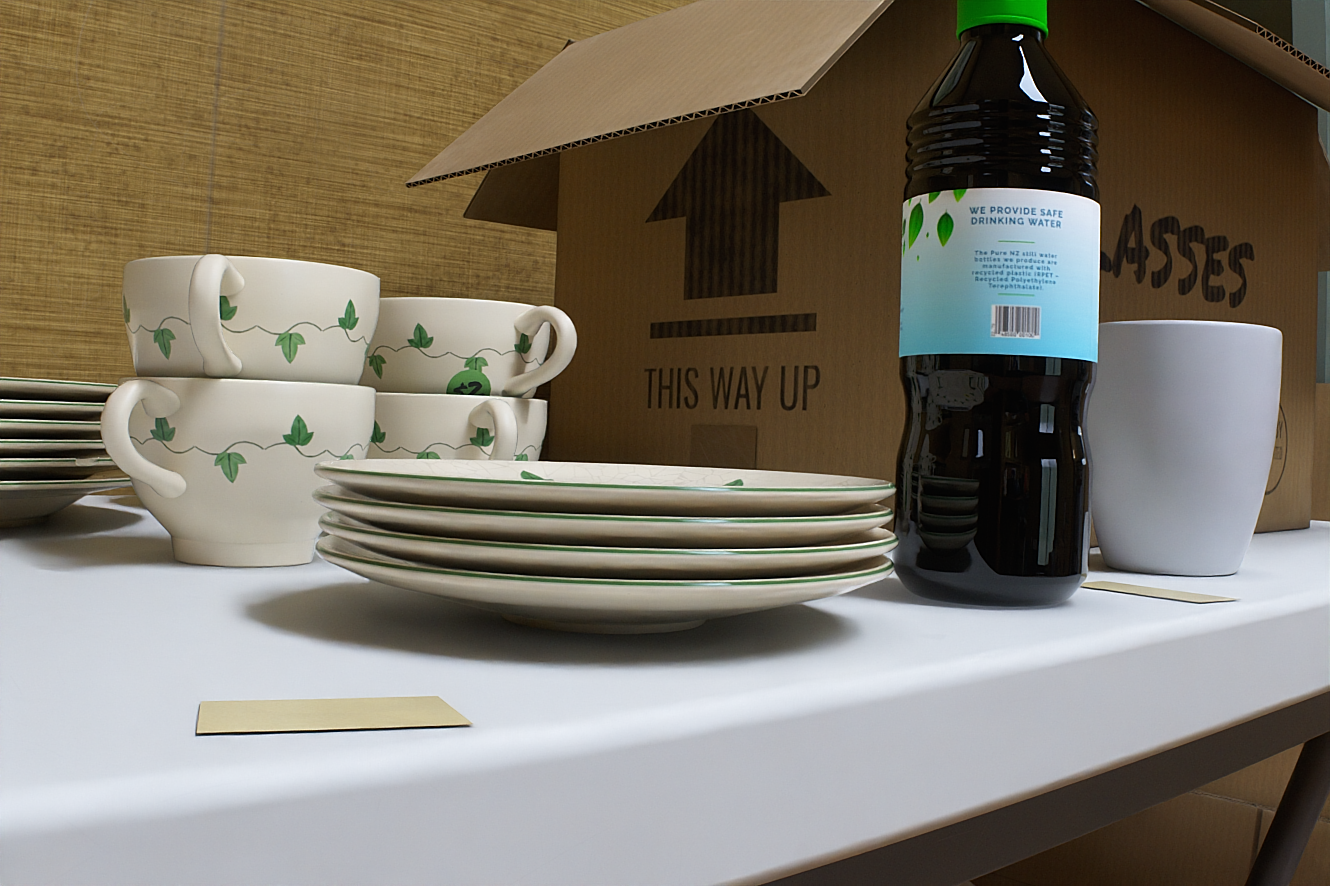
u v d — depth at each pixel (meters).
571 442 0.755
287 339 0.401
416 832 0.192
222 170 0.809
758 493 0.268
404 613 0.330
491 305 0.514
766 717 0.244
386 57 0.884
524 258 0.970
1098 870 1.134
